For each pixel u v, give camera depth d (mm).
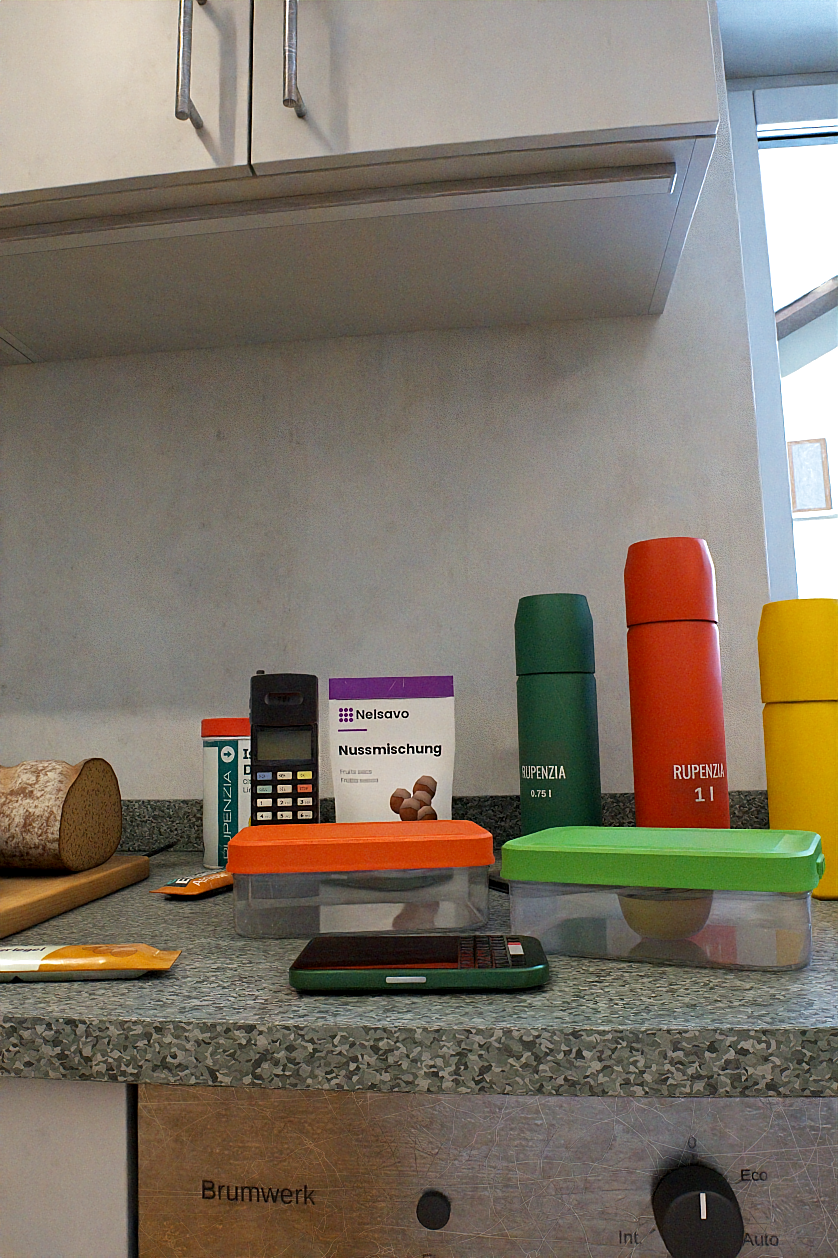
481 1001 429
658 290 1007
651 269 960
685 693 804
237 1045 403
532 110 743
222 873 766
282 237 884
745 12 1233
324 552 1082
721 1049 378
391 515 1077
